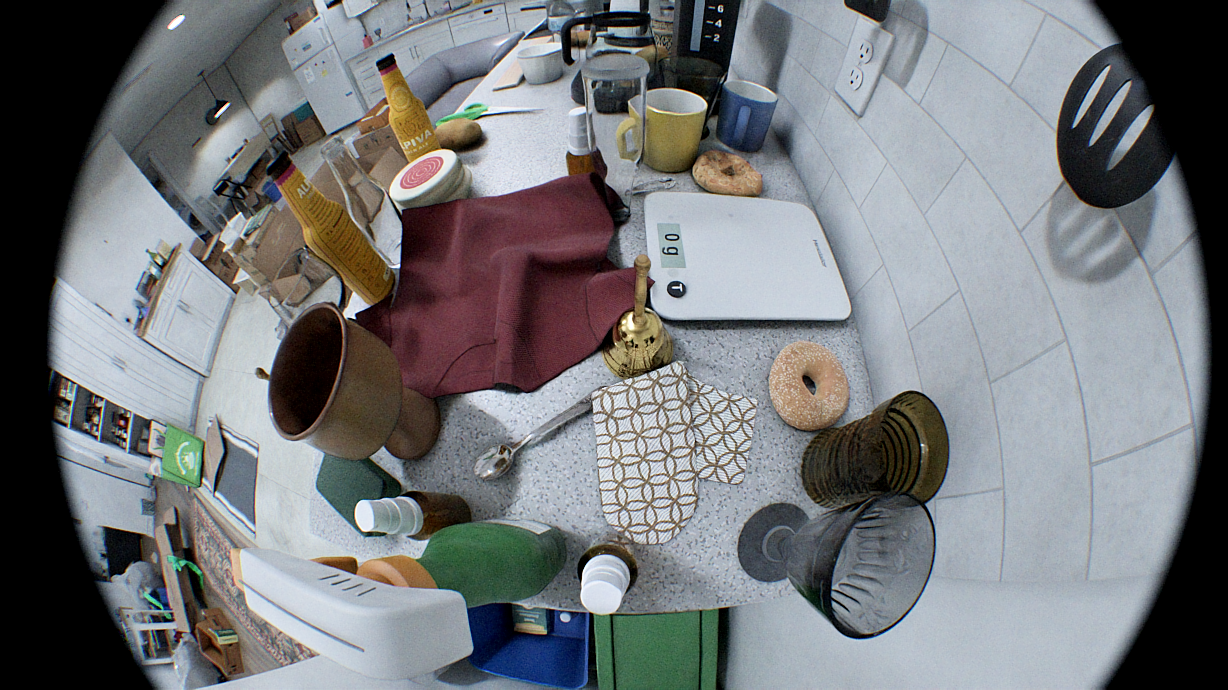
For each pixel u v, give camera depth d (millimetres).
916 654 128
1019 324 109
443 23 1744
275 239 1015
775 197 400
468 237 343
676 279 321
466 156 443
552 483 266
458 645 65
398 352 301
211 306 1179
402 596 63
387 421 189
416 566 94
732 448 274
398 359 298
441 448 274
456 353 307
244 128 1686
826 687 225
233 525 804
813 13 242
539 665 656
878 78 192
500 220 360
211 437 955
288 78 1652
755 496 261
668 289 314
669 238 341
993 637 62
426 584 90
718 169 389
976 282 148
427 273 345
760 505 257
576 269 339
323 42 1236
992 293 133
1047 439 78
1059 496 57
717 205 364
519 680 559
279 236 1042
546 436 281
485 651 655
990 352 138
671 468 265
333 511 237
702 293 315
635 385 279
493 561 142
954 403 174
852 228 315
